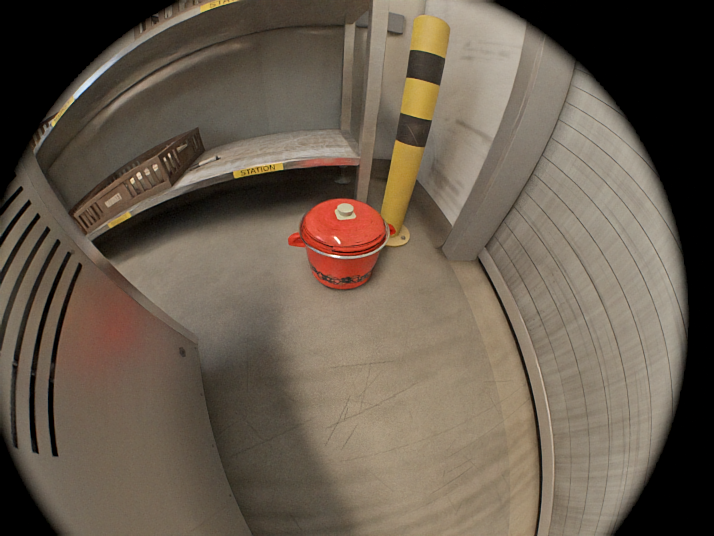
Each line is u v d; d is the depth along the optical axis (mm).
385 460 426
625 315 138
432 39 119
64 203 377
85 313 123
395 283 661
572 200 237
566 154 185
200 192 909
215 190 928
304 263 691
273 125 684
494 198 445
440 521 329
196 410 319
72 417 67
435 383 514
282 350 552
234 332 572
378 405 490
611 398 156
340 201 523
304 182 963
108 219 450
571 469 213
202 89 399
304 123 702
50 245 60
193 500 179
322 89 547
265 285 648
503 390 494
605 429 147
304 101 595
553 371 387
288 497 376
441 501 360
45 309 114
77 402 81
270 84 484
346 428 464
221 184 907
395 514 353
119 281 196
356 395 502
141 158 521
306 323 590
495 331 587
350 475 409
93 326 134
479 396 491
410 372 529
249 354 544
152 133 477
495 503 326
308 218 498
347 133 666
